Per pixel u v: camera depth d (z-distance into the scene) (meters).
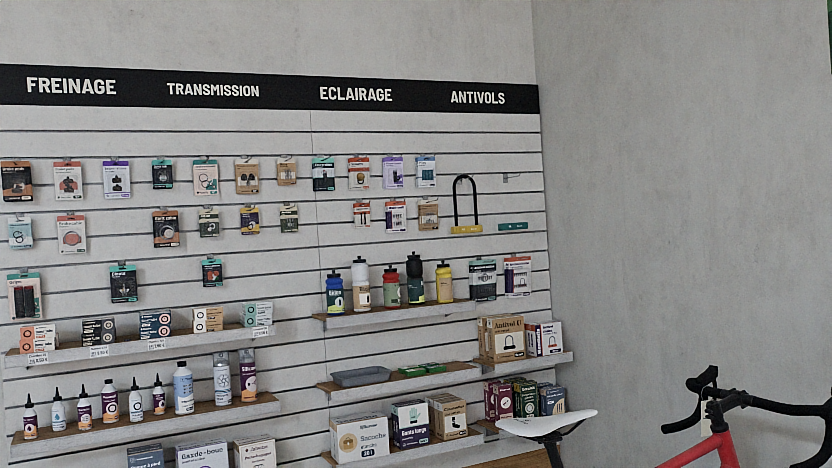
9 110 2.523
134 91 2.704
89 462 2.612
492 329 3.202
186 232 2.794
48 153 2.575
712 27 2.568
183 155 2.795
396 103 3.187
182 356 2.777
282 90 2.958
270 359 2.916
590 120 3.208
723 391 2.011
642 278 2.968
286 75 2.967
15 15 2.565
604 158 3.138
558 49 3.388
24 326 2.385
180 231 2.784
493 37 3.464
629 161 2.996
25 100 2.542
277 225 2.955
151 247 2.723
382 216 3.150
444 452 3.262
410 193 3.213
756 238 2.453
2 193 2.508
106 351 2.459
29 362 2.356
